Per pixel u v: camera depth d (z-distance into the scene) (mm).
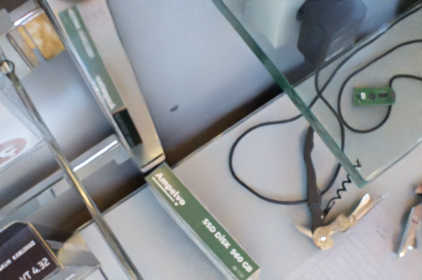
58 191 497
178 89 533
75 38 305
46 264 285
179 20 424
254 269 448
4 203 505
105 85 371
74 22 292
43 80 379
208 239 456
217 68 547
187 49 474
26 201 476
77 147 503
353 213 546
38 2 281
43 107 408
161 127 588
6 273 283
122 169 622
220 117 677
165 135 615
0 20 276
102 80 363
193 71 519
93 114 468
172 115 578
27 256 286
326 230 544
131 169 640
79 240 414
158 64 465
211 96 600
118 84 381
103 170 589
